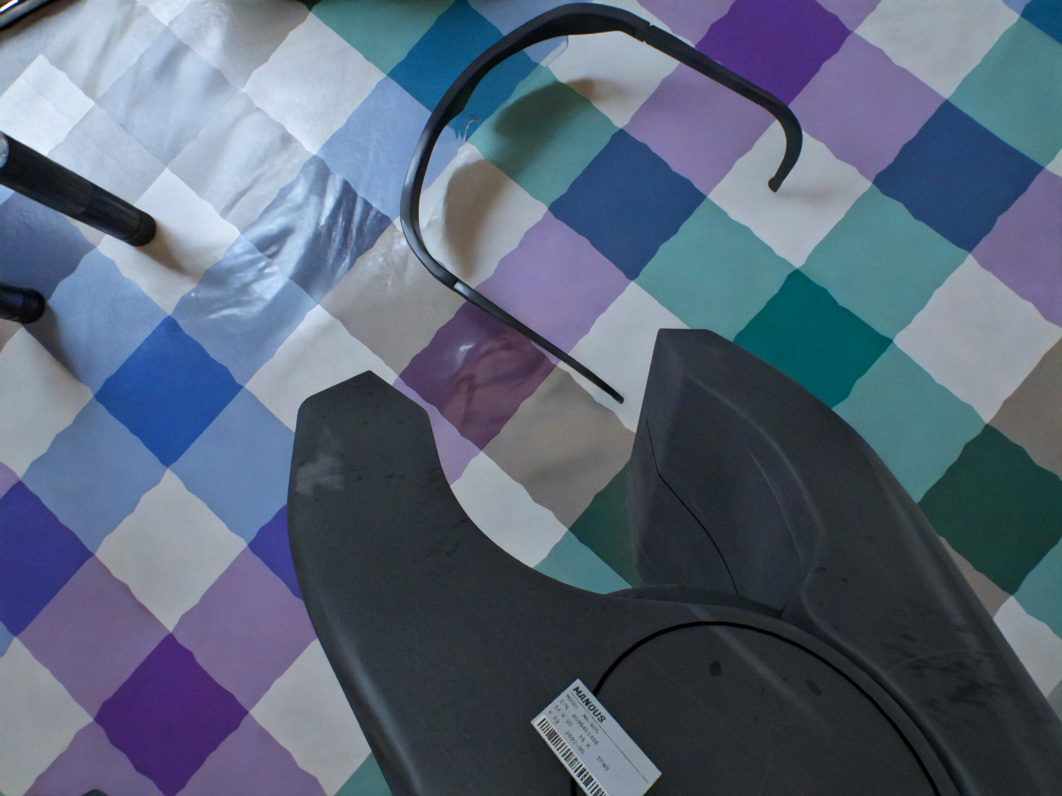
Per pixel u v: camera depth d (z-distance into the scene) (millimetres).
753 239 326
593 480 320
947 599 74
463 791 57
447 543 79
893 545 80
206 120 351
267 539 327
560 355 269
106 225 315
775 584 95
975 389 312
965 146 323
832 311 320
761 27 334
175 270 344
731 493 111
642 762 59
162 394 338
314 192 342
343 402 112
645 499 150
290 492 92
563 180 335
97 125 355
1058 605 300
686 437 121
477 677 65
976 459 309
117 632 328
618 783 58
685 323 324
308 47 351
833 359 317
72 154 354
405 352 332
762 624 71
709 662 67
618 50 340
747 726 62
